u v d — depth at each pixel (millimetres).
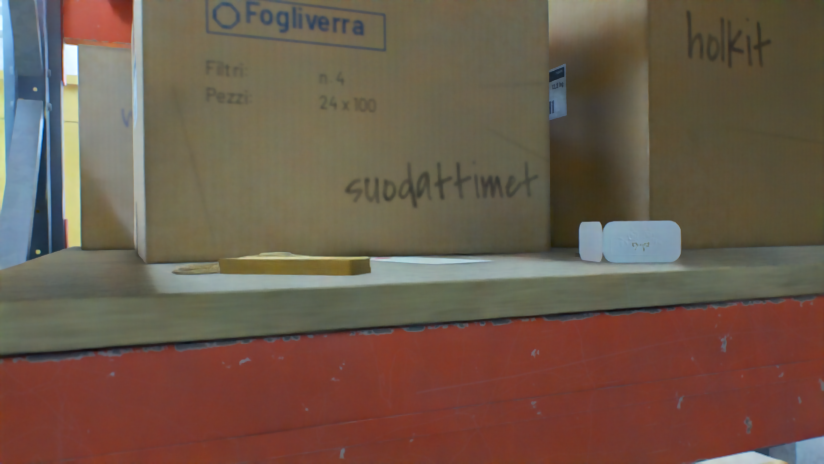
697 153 742
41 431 272
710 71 749
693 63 739
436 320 344
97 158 980
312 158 602
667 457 407
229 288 312
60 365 275
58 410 275
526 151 694
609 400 388
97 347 281
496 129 679
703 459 419
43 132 1240
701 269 418
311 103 601
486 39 673
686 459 413
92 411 280
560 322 374
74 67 1804
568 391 377
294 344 314
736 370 429
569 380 377
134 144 783
